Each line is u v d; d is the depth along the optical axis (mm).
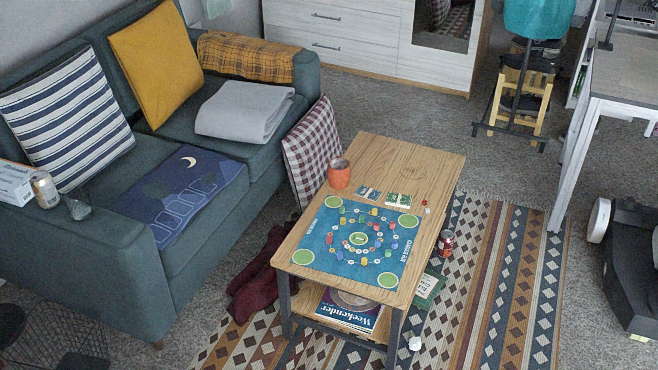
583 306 2165
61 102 1862
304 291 2028
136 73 2184
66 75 1900
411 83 3496
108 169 2109
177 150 2193
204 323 2103
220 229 2115
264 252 2328
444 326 2090
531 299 2188
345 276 1715
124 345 2023
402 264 1754
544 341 2036
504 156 2930
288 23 3537
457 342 2035
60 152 1879
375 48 3397
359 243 1825
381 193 2018
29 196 1737
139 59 2171
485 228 2501
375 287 1685
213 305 2170
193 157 2160
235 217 2207
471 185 2744
